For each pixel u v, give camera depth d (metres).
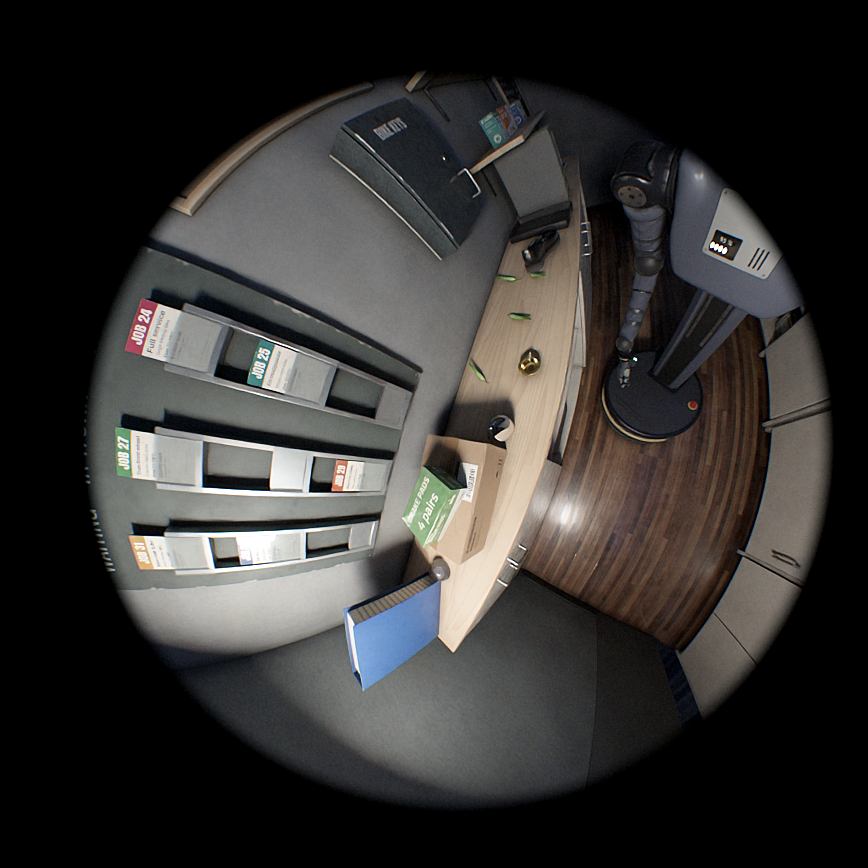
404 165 0.150
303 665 0.230
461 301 0.497
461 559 0.343
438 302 0.436
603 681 0.293
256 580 0.213
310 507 0.306
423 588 0.450
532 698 0.276
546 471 0.500
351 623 0.278
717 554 0.377
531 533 0.729
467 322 0.546
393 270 0.313
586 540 0.884
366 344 0.321
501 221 0.504
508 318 0.508
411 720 0.190
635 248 0.233
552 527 1.040
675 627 0.389
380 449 0.416
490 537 0.425
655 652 0.348
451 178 0.223
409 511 0.381
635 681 0.250
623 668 0.324
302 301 0.214
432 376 0.502
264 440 0.221
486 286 0.563
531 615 0.675
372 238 0.247
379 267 0.288
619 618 0.611
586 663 0.388
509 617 0.653
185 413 0.115
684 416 0.501
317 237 0.178
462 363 0.583
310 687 0.184
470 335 0.575
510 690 0.309
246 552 0.192
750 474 0.332
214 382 0.134
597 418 0.976
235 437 0.179
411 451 0.516
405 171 0.159
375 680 0.242
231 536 0.172
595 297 1.021
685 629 0.347
